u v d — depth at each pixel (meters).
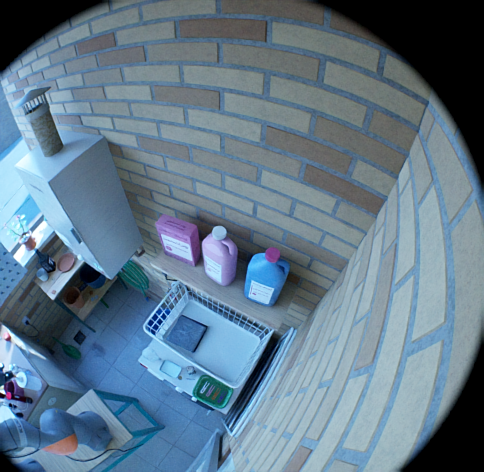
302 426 0.347
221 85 0.492
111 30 0.439
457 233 0.150
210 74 0.478
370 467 0.117
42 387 1.240
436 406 0.095
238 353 1.399
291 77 0.397
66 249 1.924
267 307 0.945
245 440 0.742
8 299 1.562
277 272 0.763
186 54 0.452
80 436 0.920
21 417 1.086
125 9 0.364
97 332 2.354
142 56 0.498
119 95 0.656
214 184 0.792
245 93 0.486
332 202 0.594
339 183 0.539
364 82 0.313
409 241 0.280
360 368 0.277
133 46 0.477
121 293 2.584
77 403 1.200
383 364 0.216
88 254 1.174
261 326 1.504
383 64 0.256
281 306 0.944
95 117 0.799
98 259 1.179
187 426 1.868
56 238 1.860
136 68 0.541
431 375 0.120
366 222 0.570
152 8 0.350
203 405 1.449
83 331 2.359
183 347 1.408
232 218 0.878
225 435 1.550
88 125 0.859
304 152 0.532
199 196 0.884
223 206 0.859
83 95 0.719
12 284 1.141
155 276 1.858
